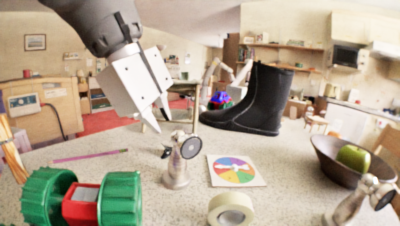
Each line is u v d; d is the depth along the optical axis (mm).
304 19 1394
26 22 1644
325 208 147
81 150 300
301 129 510
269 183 224
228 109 470
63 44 2368
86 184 104
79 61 2753
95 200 94
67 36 2368
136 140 372
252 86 414
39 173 83
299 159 293
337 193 169
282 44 1603
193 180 238
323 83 1468
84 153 290
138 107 197
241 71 1612
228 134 437
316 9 1219
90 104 2976
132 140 370
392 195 52
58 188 112
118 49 186
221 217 149
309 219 138
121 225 74
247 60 1589
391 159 612
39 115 1007
